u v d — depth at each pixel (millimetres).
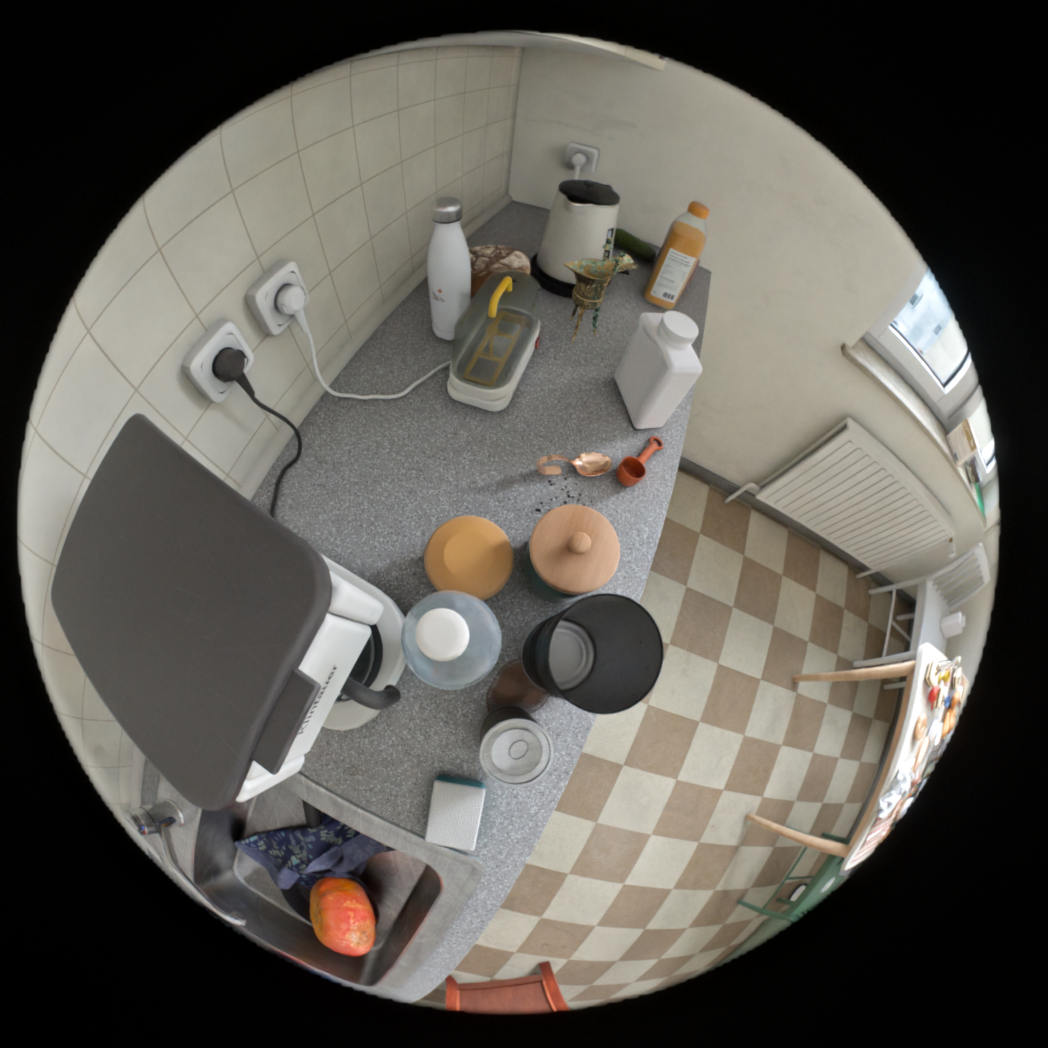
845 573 1556
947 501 864
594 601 350
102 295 160
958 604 972
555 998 555
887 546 1200
